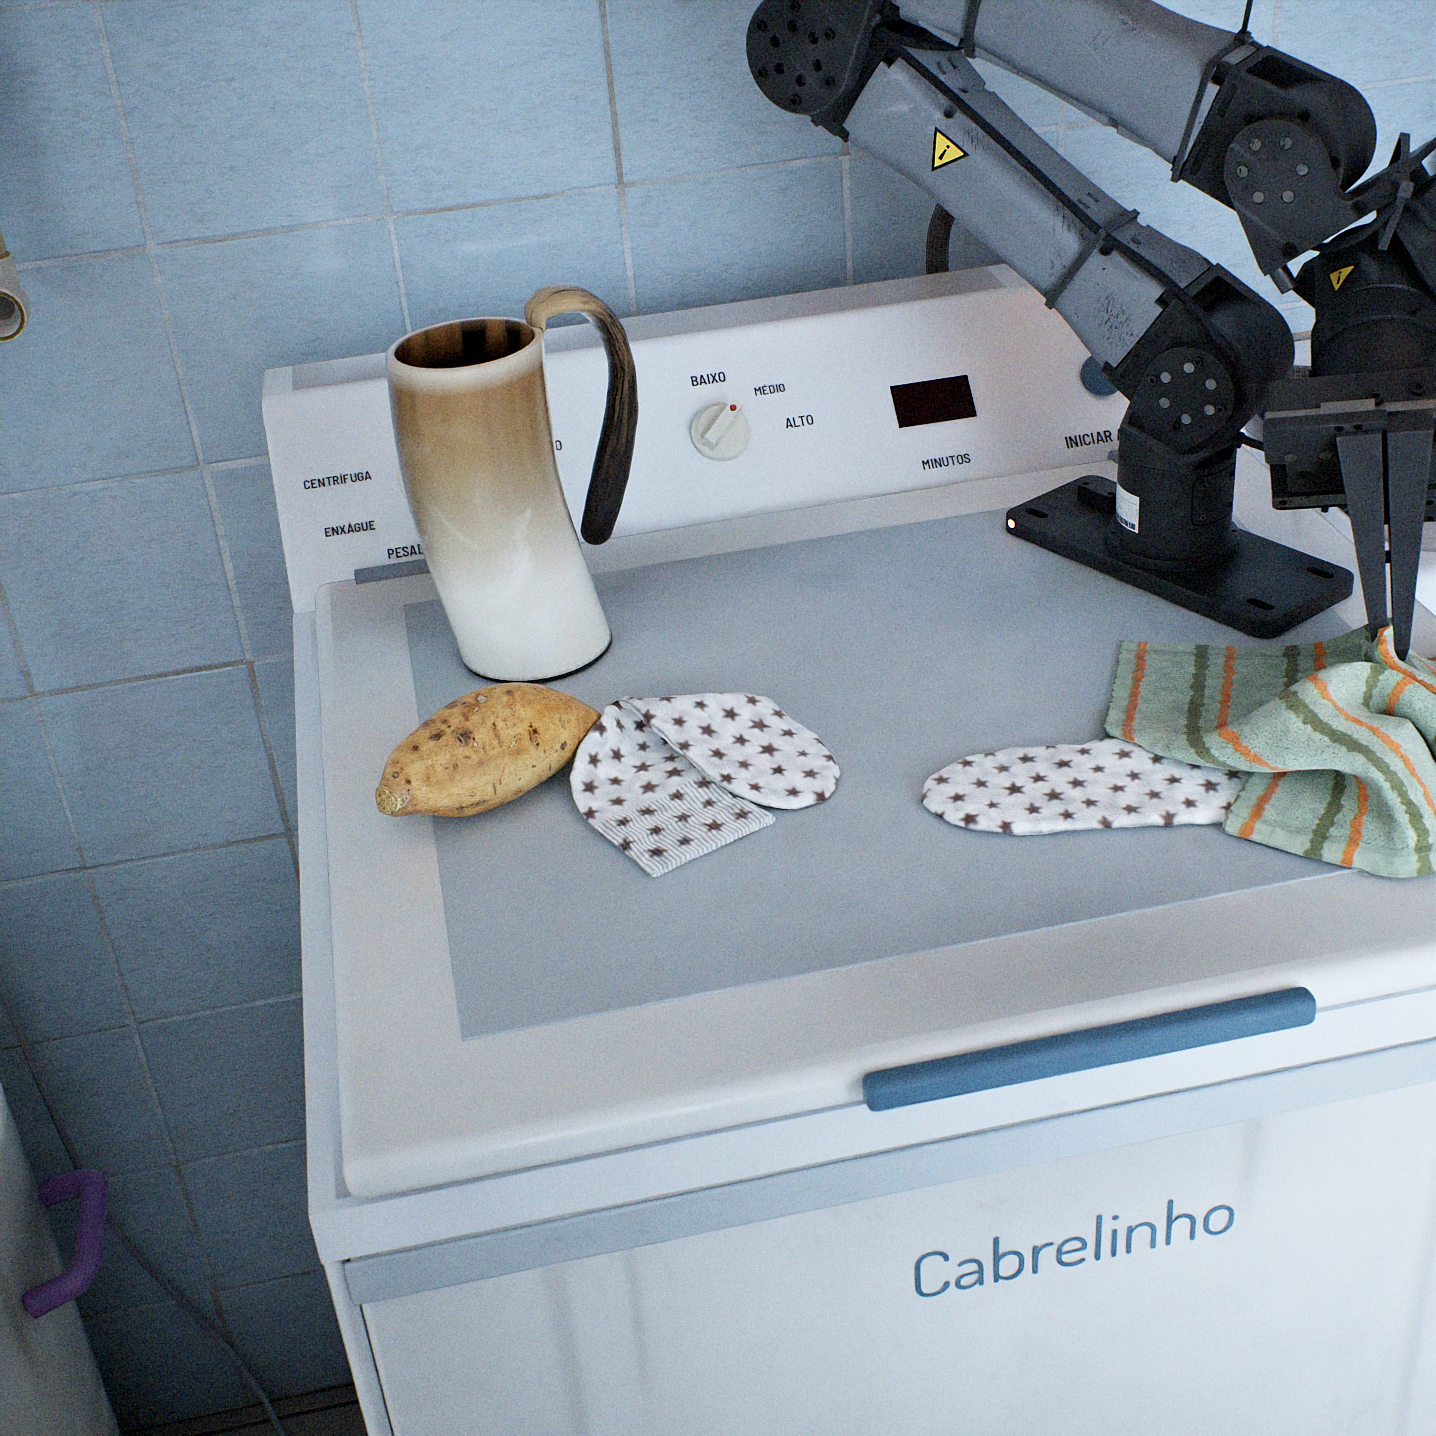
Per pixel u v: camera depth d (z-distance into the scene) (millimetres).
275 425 1141
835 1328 794
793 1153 739
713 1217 743
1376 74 1322
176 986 1500
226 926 1482
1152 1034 724
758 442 1167
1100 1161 775
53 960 1466
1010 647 976
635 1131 711
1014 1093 746
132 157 1187
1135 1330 833
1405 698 818
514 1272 737
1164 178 1329
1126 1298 821
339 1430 1715
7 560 1300
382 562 1128
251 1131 1587
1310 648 943
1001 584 1035
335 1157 731
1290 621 965
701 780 879
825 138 1267
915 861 826
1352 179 887
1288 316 1402
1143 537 1011
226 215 1215
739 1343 786
